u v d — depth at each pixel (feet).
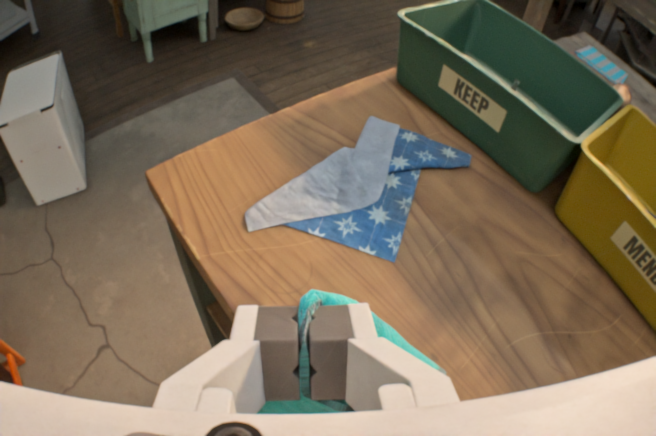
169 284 4.698
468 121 2.228
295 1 7.947
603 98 2.178
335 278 1.730
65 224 5.000
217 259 1.729
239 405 0.281
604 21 11.756
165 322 4.423
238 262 1.731
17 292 4.331
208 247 1.758
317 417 0.191
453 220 1.959
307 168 2.063
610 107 1.959
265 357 0.301
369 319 0.322
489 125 2.114
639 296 1.691
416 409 0.195
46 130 4.336
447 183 2.093
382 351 0.281
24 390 0.182
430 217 1.957
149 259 4.856
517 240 1.926
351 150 2.117
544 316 1.694
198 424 0.180
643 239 1.563
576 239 1.967
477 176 2.146
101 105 6.410
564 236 1.970
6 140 4.095
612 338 1.639
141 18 6.369
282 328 0.311
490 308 1.703
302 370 0.314
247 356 0.283
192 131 6.164
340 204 1.940
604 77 3.646
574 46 3.953
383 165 2.075
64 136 4.560
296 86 6.982
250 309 0.334
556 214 2.031
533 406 0.184
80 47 7.501
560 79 2.376
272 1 7.940
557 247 1.924
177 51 7.433
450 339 1.610
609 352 1.596
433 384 0.243
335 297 0.366
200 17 7.183
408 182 2.062
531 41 2.421
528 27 2.389
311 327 0.313
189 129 6.185
